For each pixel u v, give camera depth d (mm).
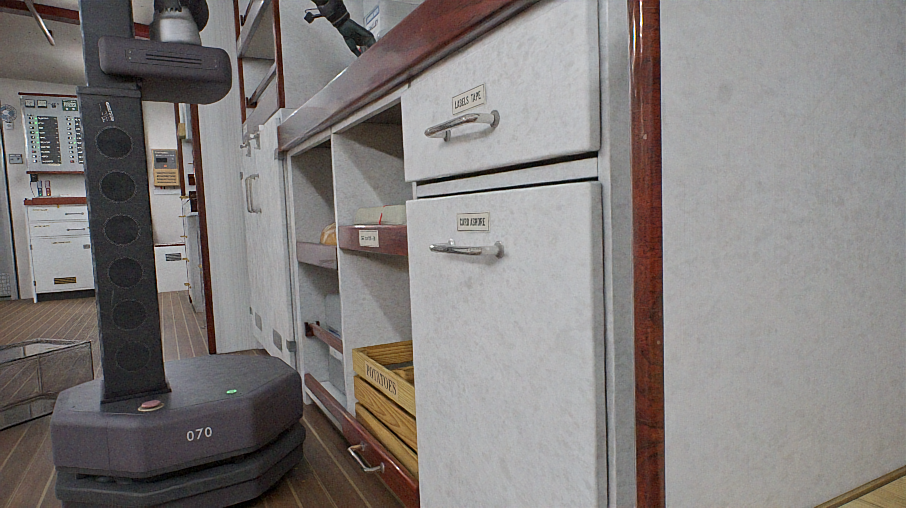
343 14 1604
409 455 1110
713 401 416
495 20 685
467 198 768
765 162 429
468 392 807
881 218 509
